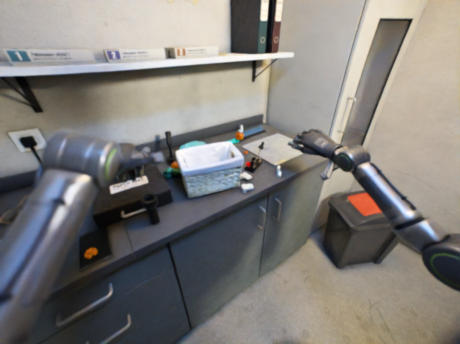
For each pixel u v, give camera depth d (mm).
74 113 847
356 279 1322
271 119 1456
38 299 213
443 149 1205
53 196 235
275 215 1011
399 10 948
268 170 934
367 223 1135
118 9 788
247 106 1354
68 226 238
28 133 789
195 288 889
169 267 734
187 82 1060
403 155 1367
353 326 1112
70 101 824
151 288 724
